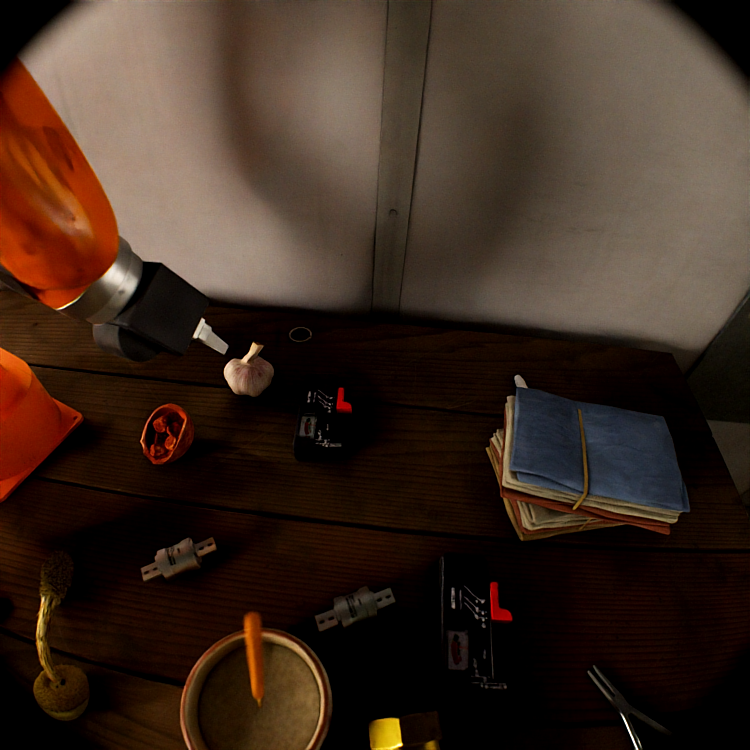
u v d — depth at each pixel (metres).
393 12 0.386
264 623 0.336
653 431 0.385
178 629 0.327
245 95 0.459
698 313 0.612
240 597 0.349
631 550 0.390
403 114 0.460
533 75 0.417
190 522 0.393
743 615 0.340
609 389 0.539
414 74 0.428
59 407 0.469
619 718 0.290
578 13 0.366
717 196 0.479
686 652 0.322
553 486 0.354
